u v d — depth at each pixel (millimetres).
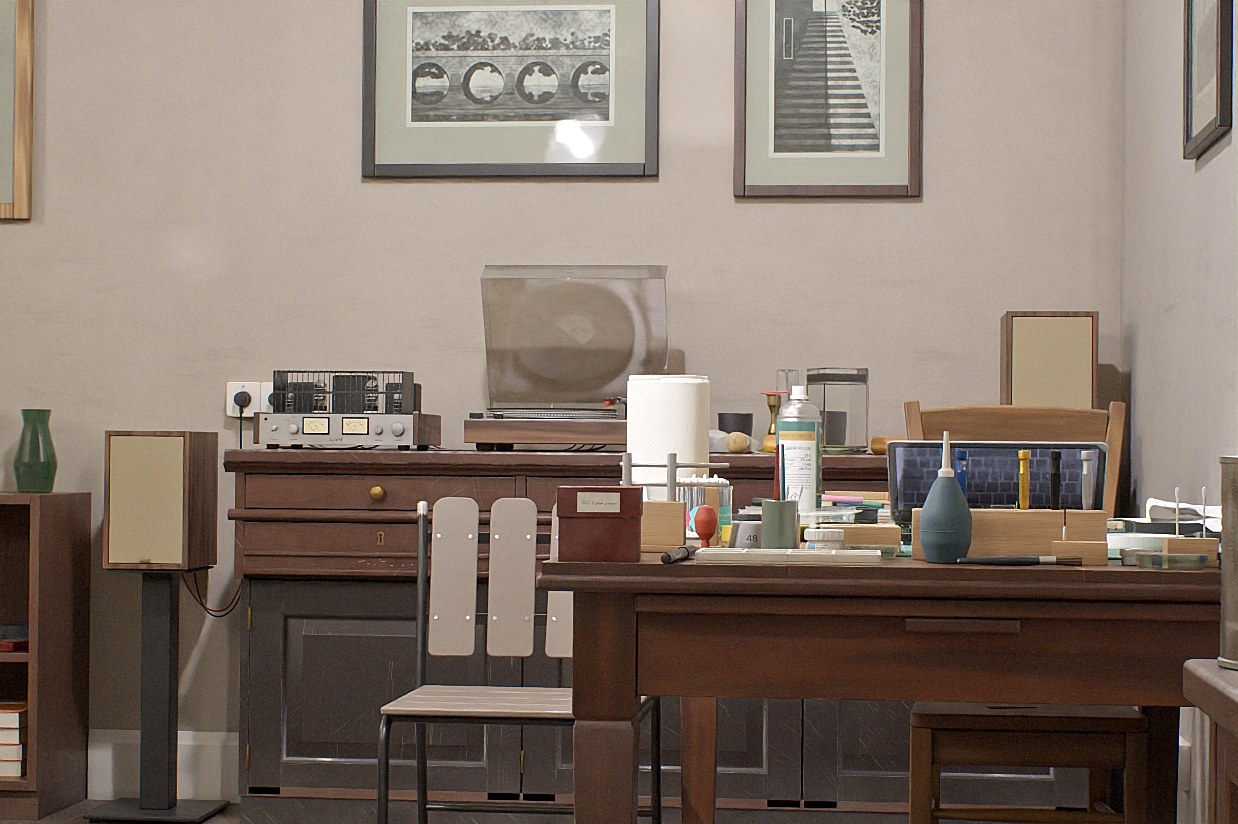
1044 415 4041
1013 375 5122
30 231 5734
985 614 2389
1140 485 5024
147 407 5696
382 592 5206
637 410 3357
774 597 2413
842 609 2405
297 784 5220
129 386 5701
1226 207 3834
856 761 5092
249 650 5238
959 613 2392
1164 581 2347
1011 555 2523
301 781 5220
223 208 5682
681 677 2475
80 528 5627
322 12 5662
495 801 5172
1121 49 5456
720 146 5554
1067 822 3624
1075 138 5464
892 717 5082
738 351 5543
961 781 5063
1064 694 2432
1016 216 5477
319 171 5658
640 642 2480
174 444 5323
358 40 5652
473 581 4057
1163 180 4668
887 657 2452
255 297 5670
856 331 5513
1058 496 2535
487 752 5175
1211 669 1278
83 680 5657
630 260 5573
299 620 5233
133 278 5704
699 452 3351
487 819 5177
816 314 5524
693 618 2474
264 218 5671
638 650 2480
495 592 4052
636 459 3358
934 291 5495
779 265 5535
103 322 5711
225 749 5647
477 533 4075
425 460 5113
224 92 5686
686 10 5567
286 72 5670
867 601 2402
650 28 5551
